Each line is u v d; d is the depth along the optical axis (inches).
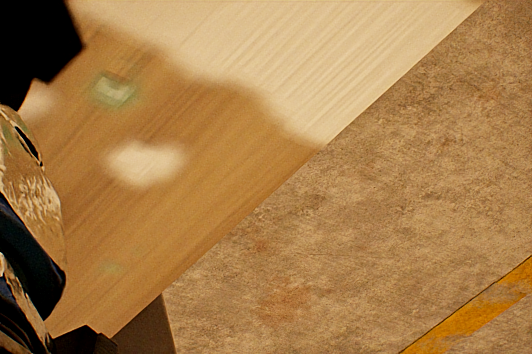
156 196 5.37
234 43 4.68
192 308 60.91
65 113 4.80
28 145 4.23
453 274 63.60
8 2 4.25
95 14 4.41
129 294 5.96
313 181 54.40
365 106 5.20
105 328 6.17
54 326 6.06
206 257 57.49
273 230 56.83
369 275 61.86
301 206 55.75
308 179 54.20
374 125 52.08
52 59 4.54
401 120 52.19
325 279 61.28
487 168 56.43
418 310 65.91
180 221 5.56
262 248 57.85
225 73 4.81
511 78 51.42
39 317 3.96
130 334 43.70
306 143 5.29
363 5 4.68
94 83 4.70
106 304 5.99
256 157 5.30
